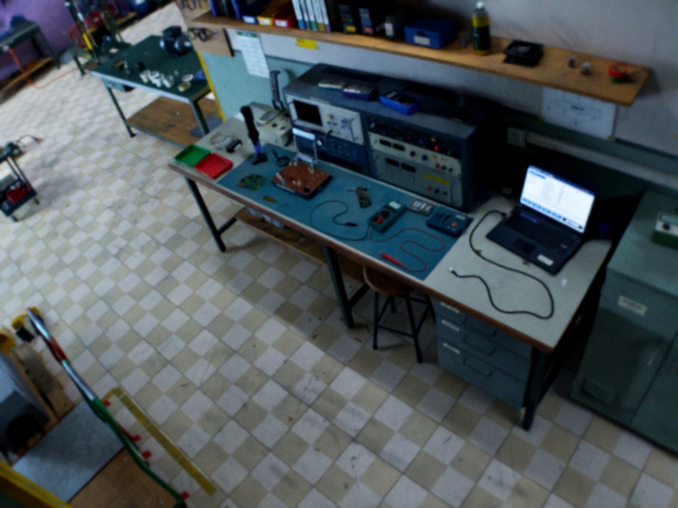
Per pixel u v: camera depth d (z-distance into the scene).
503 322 1.850
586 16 1.615
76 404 3.025
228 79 3.479
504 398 2.222
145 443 2.740
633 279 1.612
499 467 2.236
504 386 2.156
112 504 2.324
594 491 2.046
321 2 2.166
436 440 2.404
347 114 2.388
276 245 3.605
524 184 2.145
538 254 1.998
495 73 1.746
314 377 2.809
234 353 3.043
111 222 4.268
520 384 2.057
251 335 3.109
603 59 1.653
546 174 2.042
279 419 2.677
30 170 5.354
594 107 1.814
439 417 2.482
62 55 7.533
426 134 2.122
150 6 8.389
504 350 1.983
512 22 1.831
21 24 6.985
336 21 2.256
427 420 2.487
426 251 2.173
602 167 1.958
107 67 4.672
